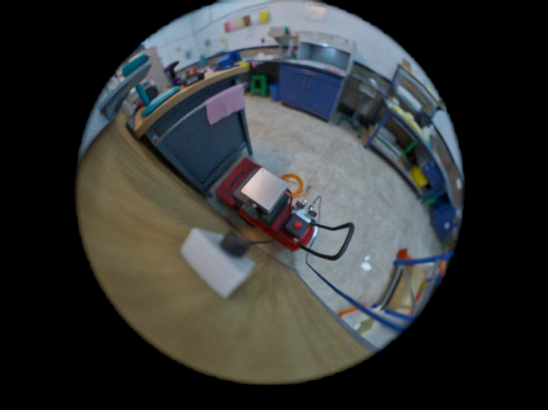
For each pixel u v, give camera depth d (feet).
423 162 2.031
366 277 2.179
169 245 0.353
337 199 3.273
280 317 0.354
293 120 4.848
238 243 0.471
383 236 2.645
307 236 1.864
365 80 2.229
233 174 3.001
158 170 1.084
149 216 0.364
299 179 3.538
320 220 3.043
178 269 0.280
